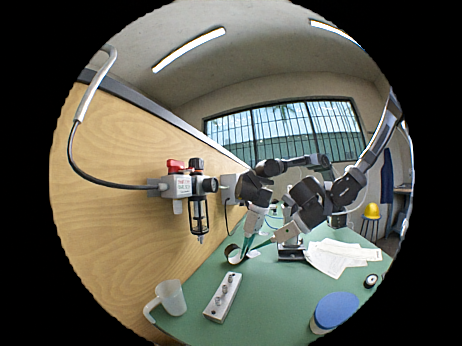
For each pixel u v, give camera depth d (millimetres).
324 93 1188
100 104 93
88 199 87
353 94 980
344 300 63
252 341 63
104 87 85
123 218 140
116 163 137
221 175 538
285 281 207
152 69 1075
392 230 578
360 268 131
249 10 412
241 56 1160
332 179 398
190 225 277
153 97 1718
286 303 140
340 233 350
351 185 144
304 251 286
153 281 155
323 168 396
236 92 1697
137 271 133
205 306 152
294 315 103
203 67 1315
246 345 55
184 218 289
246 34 793
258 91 1562
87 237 71
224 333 86
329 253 258
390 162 668
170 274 202
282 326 85
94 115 88
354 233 303
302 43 770
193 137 357
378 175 865
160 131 230
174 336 58
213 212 448
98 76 52
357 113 1029
